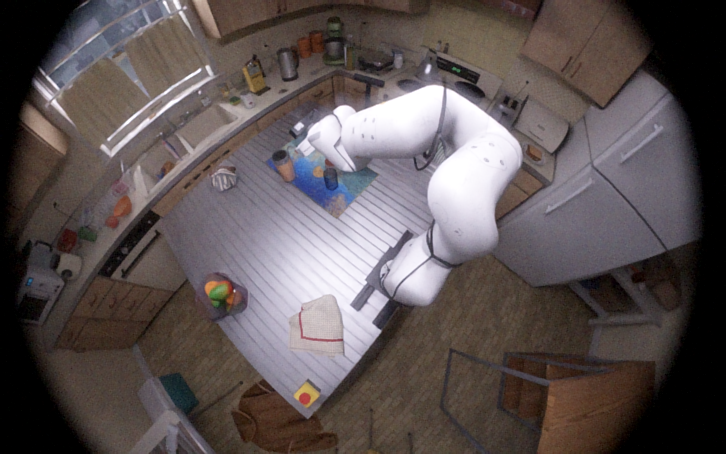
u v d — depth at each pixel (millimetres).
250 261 791
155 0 550
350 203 905
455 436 1003
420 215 881
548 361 827
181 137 1063
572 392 394
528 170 965
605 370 455
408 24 1218
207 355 1272
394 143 225
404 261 348
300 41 1374
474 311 1432
